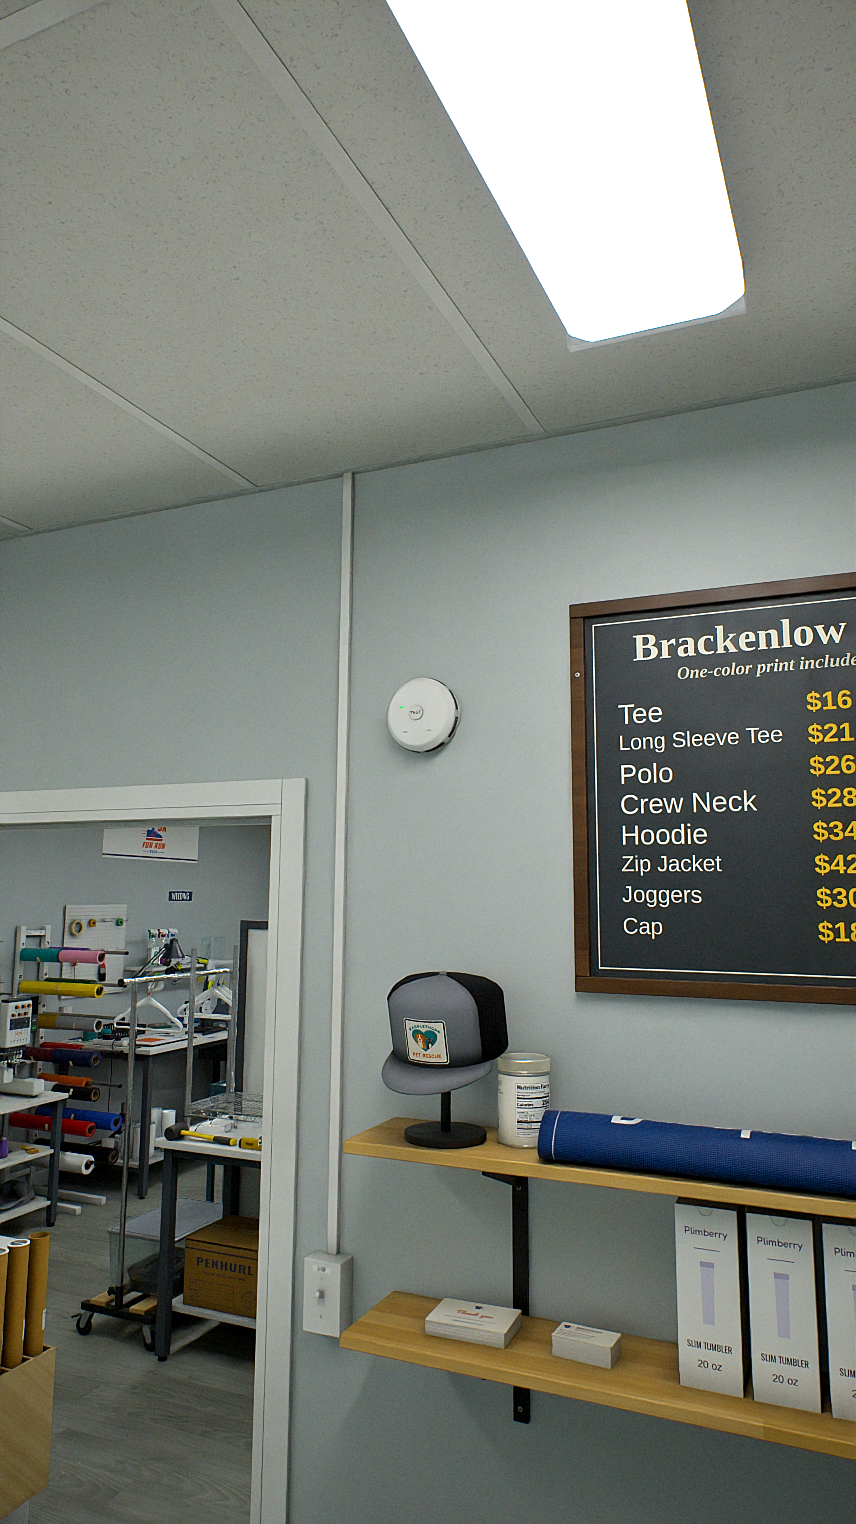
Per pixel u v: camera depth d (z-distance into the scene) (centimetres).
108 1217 579.3
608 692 166.6
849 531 155.6
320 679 191.9
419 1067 152.6
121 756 209.5
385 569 189.3
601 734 166.1
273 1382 174.1
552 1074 162.8
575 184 106.1
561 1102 161.5
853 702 150.7
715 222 113.6
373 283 134.6
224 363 155.2
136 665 211.3
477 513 182.9
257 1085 460.2
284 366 155.9
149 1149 635.9
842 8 92.4
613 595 170.0
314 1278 170.0
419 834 178.6
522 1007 166.4
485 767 175.2
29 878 646.5
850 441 157.4
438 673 181.6
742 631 159.0
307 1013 182.9
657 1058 156.3
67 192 117.5
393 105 104.1
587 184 106.1
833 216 120.6
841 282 133.6
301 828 187.5
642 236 114.4
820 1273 142.9
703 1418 128.5
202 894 811.3
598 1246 156.0
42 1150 565.4
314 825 187.9
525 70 91.5
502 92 94.0
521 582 177.4
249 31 95.1
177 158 111.9
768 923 151.2
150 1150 636.2
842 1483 138.2
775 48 96.8
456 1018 150.4
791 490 160.1
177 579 210.0
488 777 174.7
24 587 228.3
